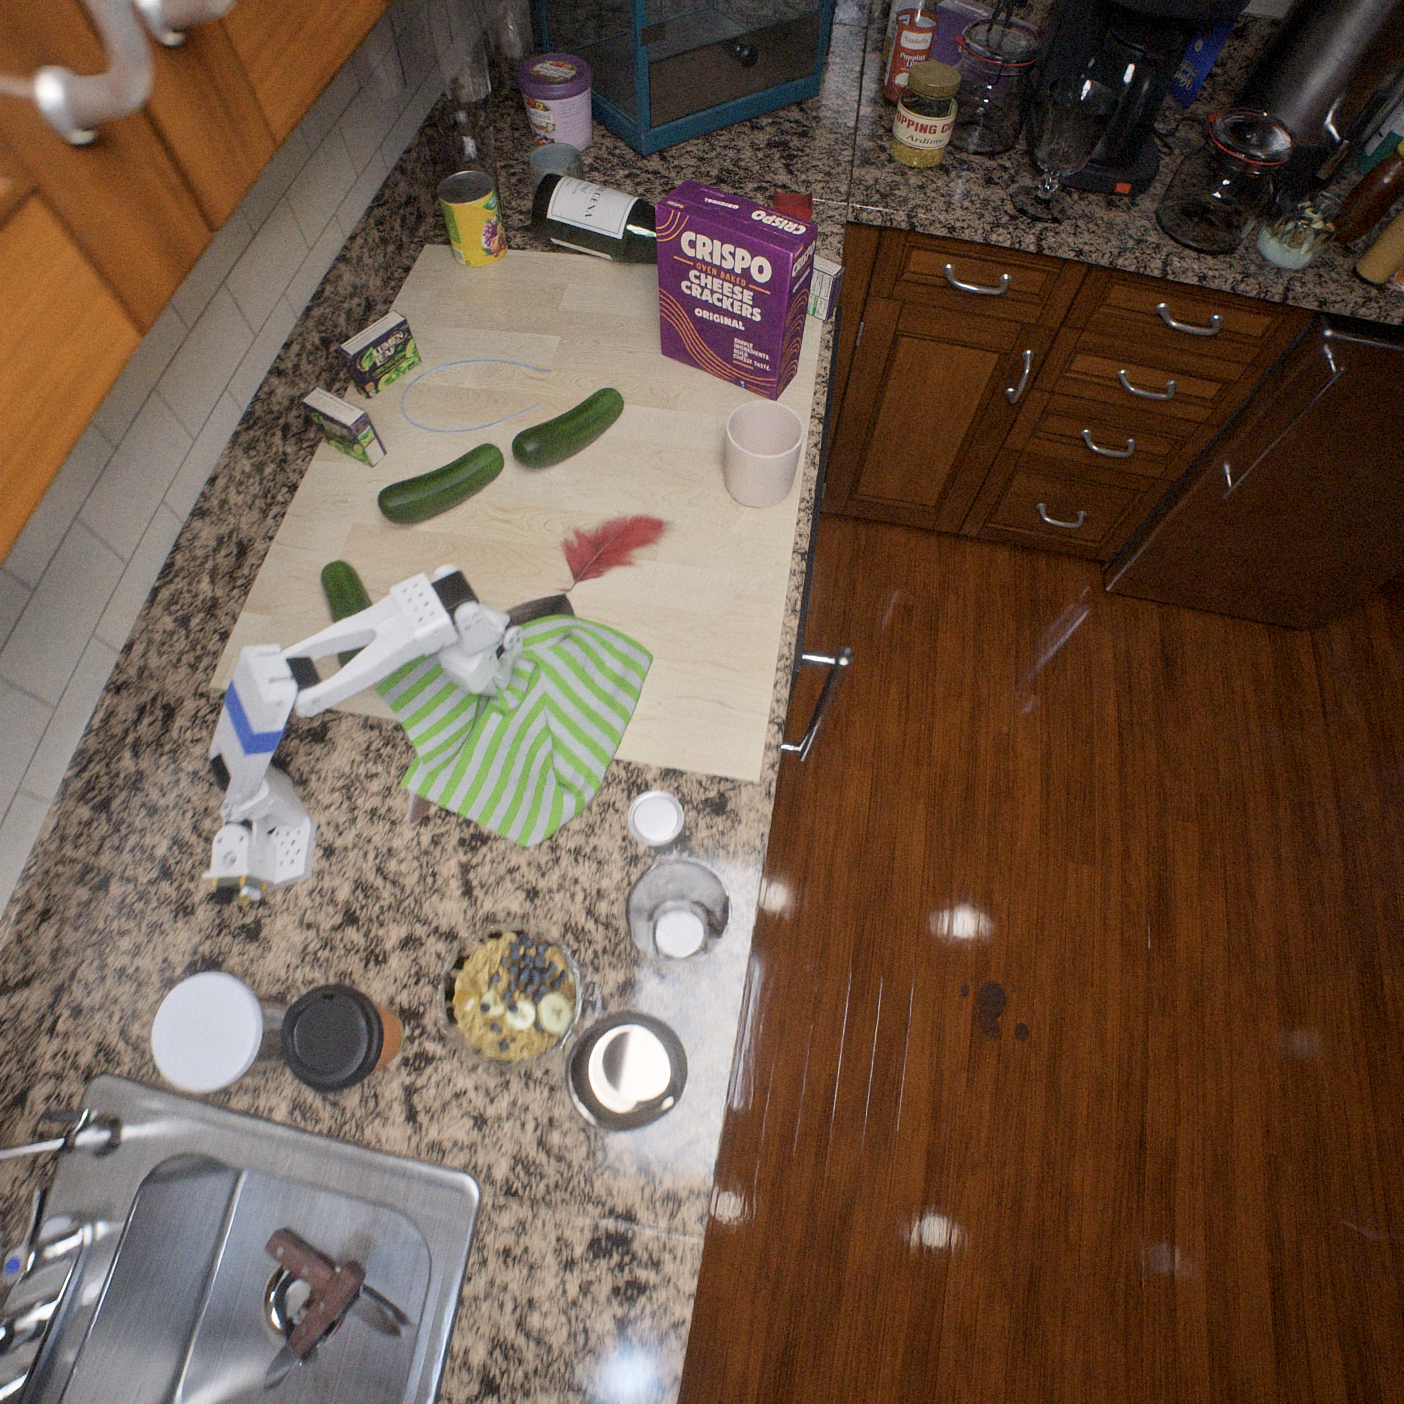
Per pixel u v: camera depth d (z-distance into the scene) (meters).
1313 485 1.379
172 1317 0.639
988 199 1.111
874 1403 1.226
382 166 0.953
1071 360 1.311
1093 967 1.532
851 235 1.179
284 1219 0.710
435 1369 0.543
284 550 0.844
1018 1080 1.447
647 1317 0.563
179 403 0.700
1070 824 1.654
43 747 0.608
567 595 0.820
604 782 0.741
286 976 0.666
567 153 1.056
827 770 1.703
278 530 0.855
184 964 0.668
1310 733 1.739
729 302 0.823
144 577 0.699
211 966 0.668
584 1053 0.641
